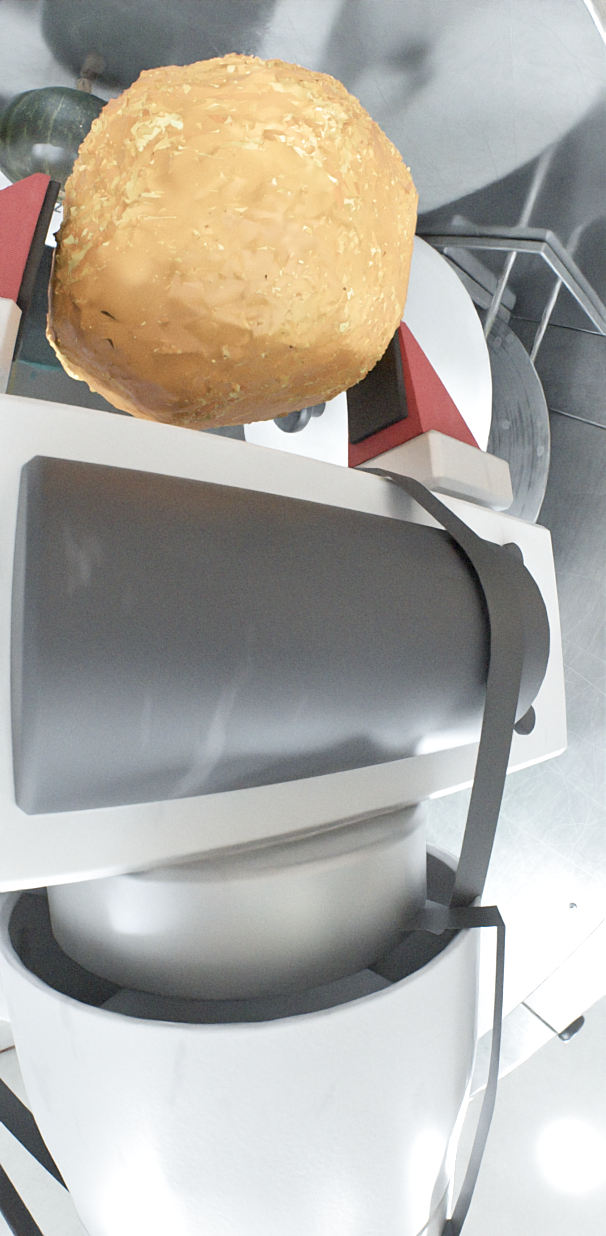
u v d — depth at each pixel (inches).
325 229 2.42
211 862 2.04
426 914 2.40
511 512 13.56
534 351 13.08
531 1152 56.74
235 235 2.36
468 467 3.97
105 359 2.86
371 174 2.44
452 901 2.43
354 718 1.99
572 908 15.38
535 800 16.66
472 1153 2.15
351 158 2.29
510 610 2.50
